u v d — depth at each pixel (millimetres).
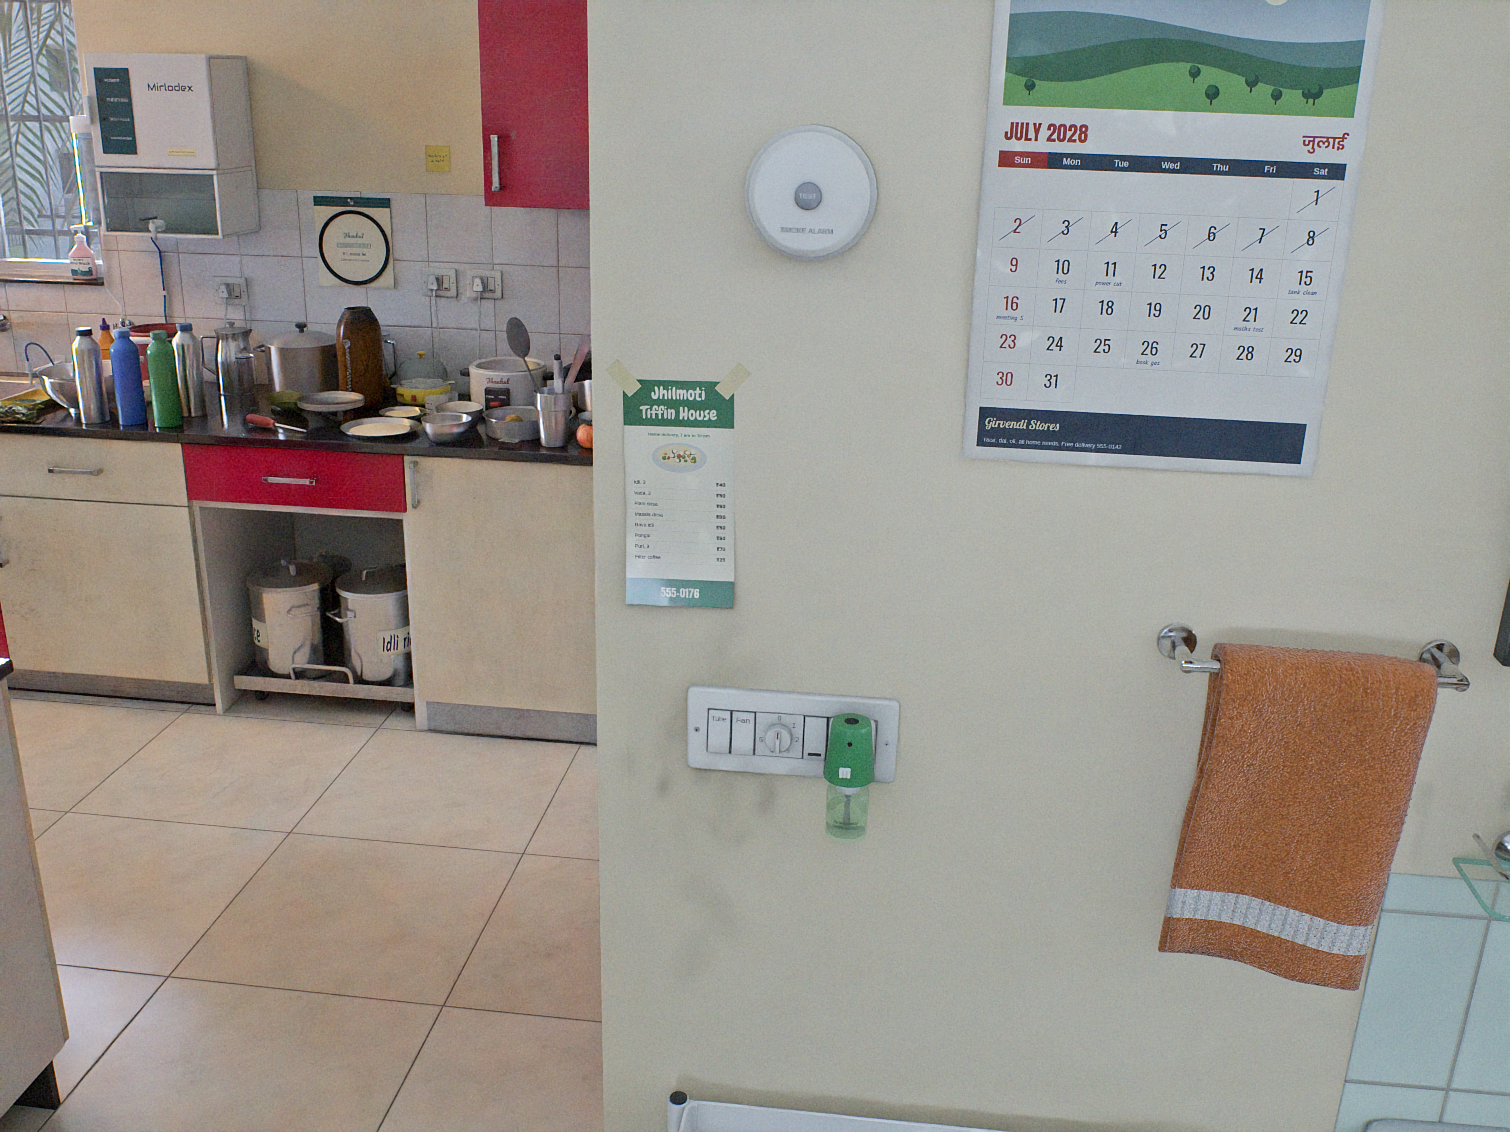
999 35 1100
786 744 1309
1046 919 1362
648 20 1131
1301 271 1132
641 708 1338
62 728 3960
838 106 1136
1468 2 1055
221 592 4023
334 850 3386
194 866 3299
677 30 1131
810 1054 1448
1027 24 1095
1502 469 1168
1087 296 1159
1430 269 1123
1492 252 1112
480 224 4108
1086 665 1270
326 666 4021
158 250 4238
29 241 4394
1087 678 1274
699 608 1296
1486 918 1301
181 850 3365
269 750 3870
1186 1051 1393
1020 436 1204
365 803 3607
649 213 1182
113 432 3775
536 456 3654
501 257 4133
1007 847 1341
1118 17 1085
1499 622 1212
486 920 3126
